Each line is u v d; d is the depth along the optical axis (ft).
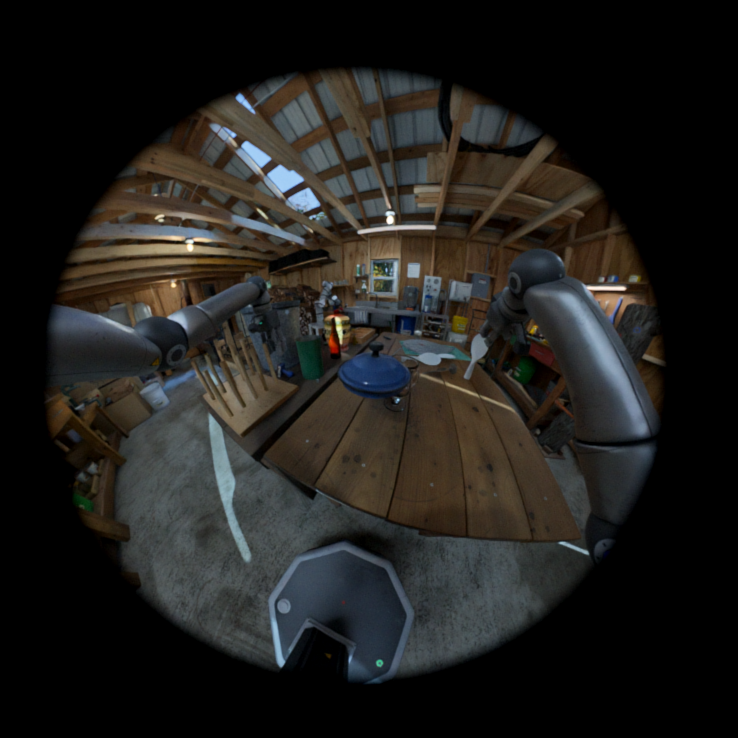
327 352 2.769
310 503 2.114
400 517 0.509
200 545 0.930
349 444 0.927
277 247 7.061
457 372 1.843
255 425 1.112
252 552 1.159
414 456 0.820
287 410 1.339
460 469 0.688
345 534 1.655
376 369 0.602
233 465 2.537
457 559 1.056
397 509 0.546
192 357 9.754
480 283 5.597
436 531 0.421
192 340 0.554
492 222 3.481
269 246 6.529
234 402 1.305
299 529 1.665
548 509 0.286
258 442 0.978
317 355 1.734
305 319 8.934
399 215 4.851
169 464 1.971
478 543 1.163
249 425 1.055
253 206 4.305
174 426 3.079
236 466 2.534
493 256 4.711
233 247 7.847
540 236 2.590
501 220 3.179
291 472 0.722
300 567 0.840
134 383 2.883
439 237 5.445
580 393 0.166
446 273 6.416
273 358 1.941
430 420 1.092
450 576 0.863
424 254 6.351
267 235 7.074
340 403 1.313
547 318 0.254
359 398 1.378
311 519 1.849
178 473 1.889
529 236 3.021
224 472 2.325
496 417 1.024
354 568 0.877
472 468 0.674
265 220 5.392
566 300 0.178
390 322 7.170
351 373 0.631
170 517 1.050
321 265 8.871
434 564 1.084
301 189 3.904
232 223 3.127
